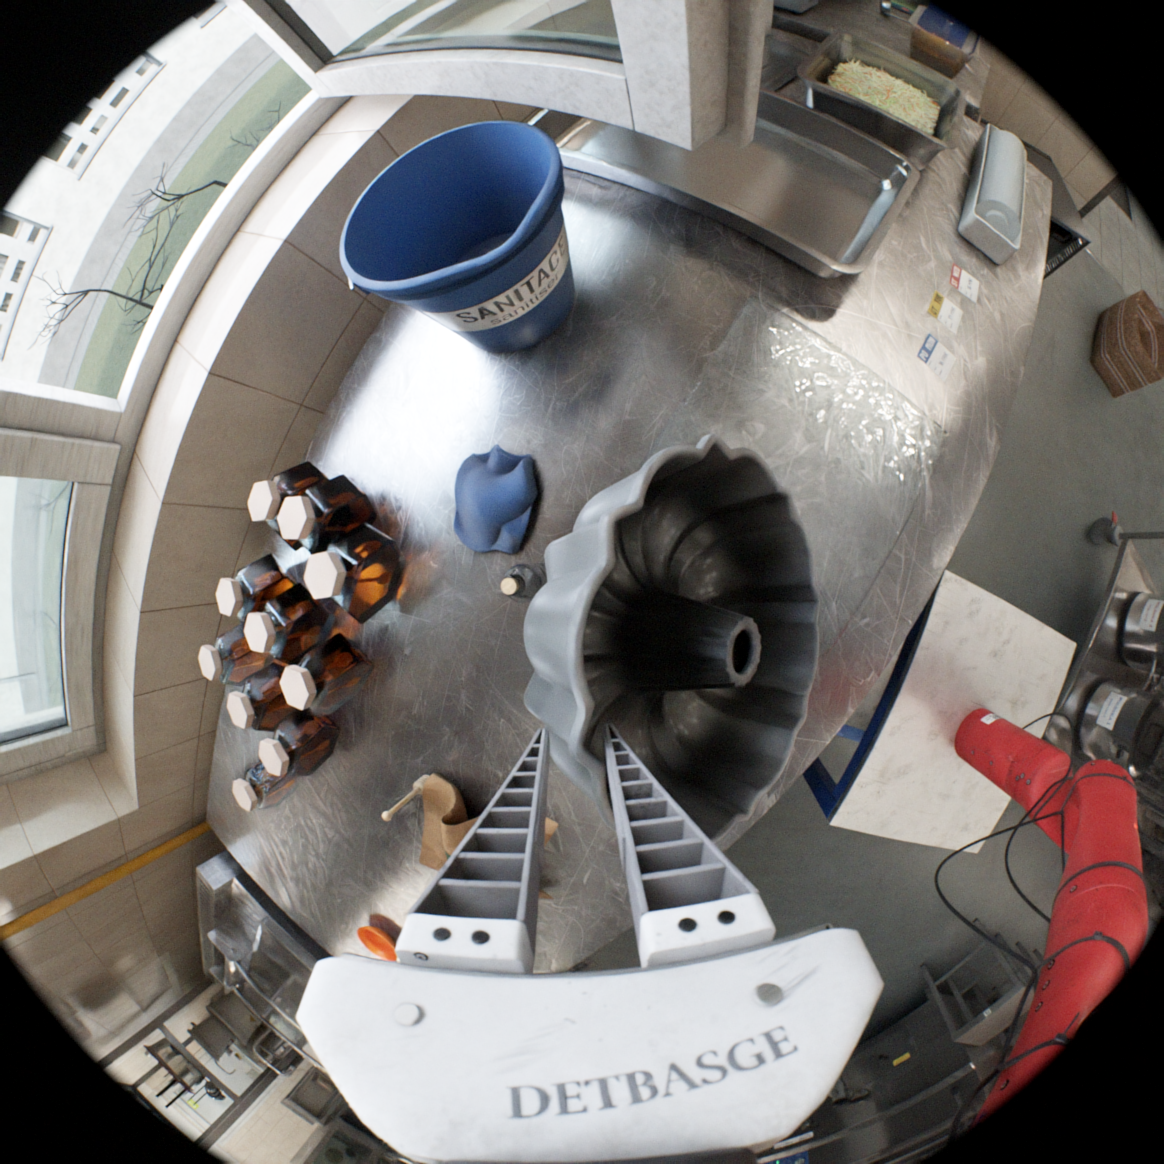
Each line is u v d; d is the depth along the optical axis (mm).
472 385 493
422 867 561
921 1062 635
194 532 527
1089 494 849
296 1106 1571
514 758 509
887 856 1136
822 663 421
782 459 419
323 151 353
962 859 1044
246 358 446
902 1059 729
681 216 418
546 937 521
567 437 471
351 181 374
